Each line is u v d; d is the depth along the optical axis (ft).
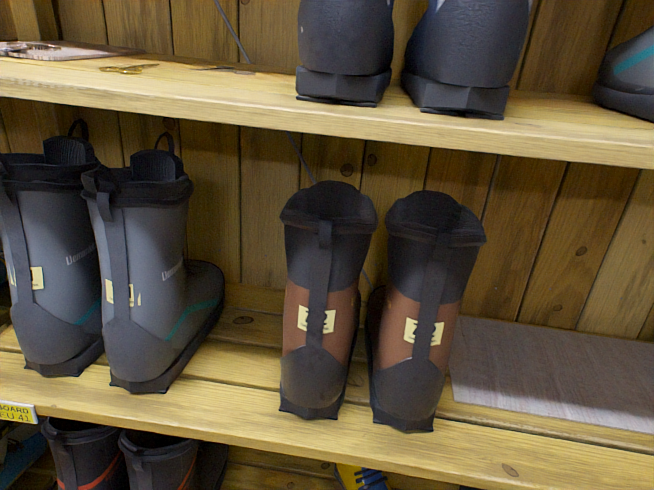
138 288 1.905
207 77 1.816
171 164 2.057
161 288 1.972
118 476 2.719
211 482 3.074
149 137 2.852
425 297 1.772
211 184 2.938
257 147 2.787
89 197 1.753
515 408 2.256
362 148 2.707
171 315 2.064
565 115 1.665
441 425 2.131
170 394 2.165
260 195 2.924
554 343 2.768
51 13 2.505
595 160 1.294
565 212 2.718
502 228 2.812
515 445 2.067
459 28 1.323
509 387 2.386
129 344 1.975
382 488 3.075
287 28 2.475
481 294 3.031
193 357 2.406
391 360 1.924
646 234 2.715
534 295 2.983
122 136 2.873
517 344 2.726
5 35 2.697
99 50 2.193
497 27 1.303
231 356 2.436
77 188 1.923
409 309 1.823
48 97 1.423
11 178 1.798
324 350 1.885
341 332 1.900
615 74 1.862
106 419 2.044
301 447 1.965
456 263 1.720
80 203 1.979
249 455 3.528
